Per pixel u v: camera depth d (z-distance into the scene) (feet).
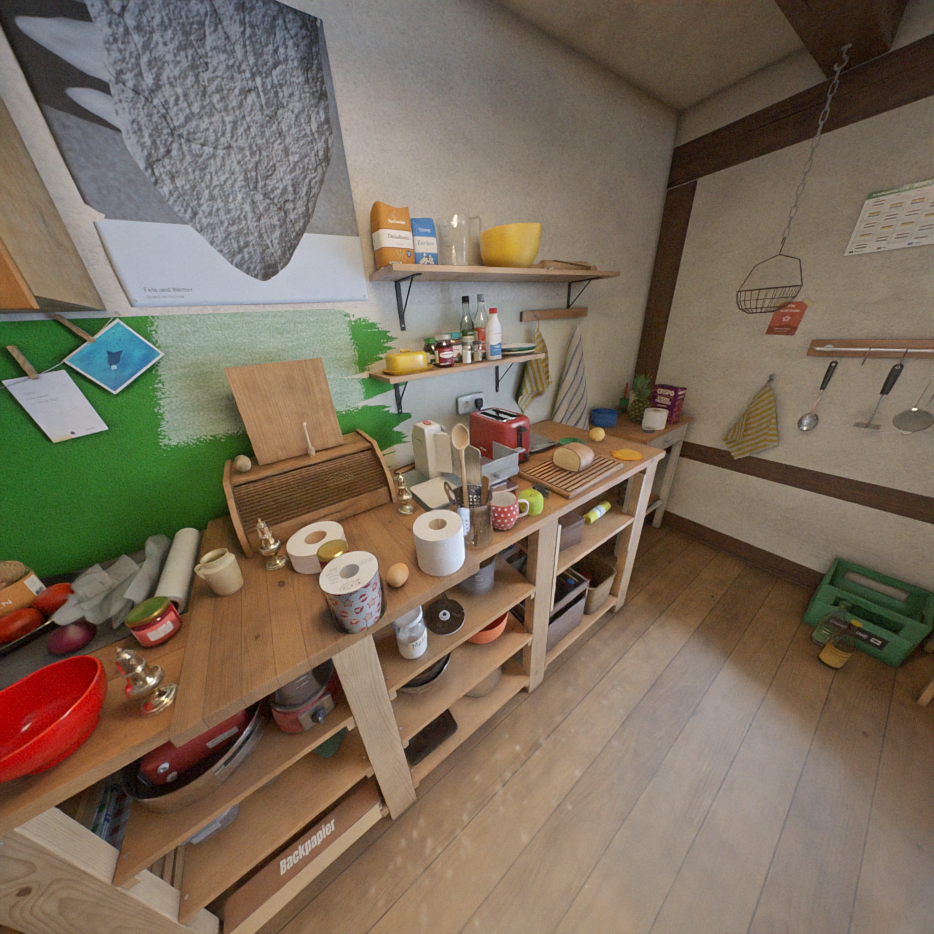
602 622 5.131
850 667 4.252
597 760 3.555
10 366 2.148
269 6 2.291
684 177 5.280
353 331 3.333
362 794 3.020
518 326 4.608
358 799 2.989
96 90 1.988
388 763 2.844
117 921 1.788
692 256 5.490
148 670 1.563
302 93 2.527
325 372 3.305
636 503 4.287
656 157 5.131
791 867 2.794
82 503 2.568
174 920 2.024
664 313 6.088
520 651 4.782
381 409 3.798
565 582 4.810
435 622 3.019
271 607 2.048
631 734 3.751
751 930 2.528
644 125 4.757
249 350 2.875
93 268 2.216
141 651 1.924
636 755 3.571
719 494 6.179
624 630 4.975
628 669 4.431
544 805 3.257
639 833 3.038
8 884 1.414
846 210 4.053
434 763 3.341
